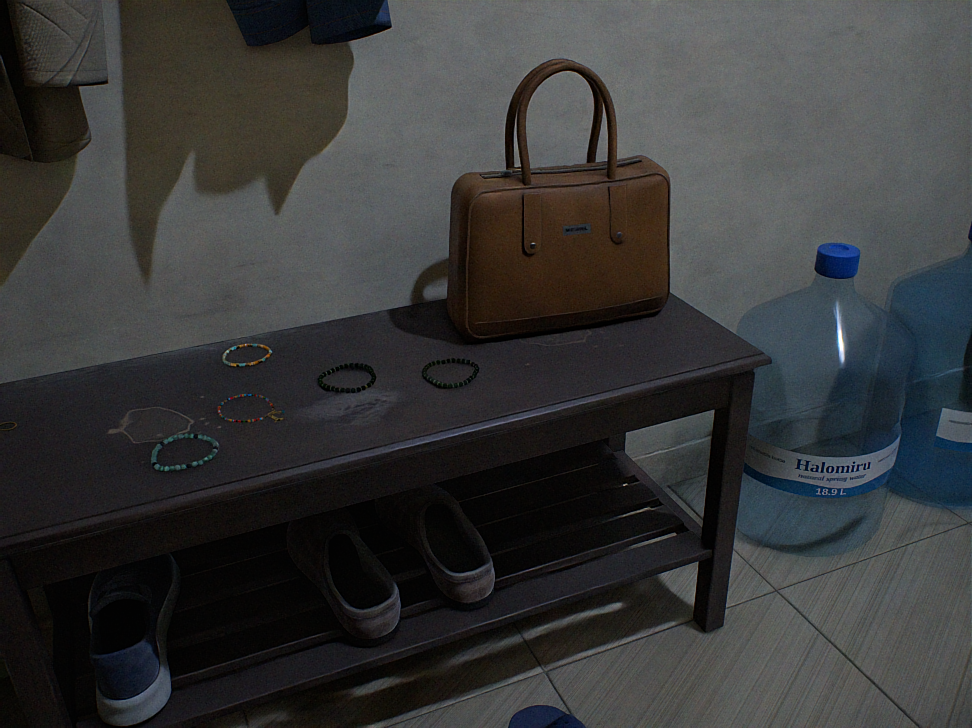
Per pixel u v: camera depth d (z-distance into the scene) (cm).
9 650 90.7
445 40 117.3
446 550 126.8
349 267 125.4
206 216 114.9
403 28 114.6
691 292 151.1
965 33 150.7
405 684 127.2
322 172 118.3
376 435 98.9
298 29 106.7
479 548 122.1
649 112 133.6
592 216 113.2
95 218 109.8
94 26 93.7
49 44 87.6
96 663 99.6
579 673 128.2
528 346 116.9
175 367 114.4
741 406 116.9
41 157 100.0
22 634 90.5
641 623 136.4
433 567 118.6
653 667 128.8
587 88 128.1
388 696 125.4
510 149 114.2
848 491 140.7
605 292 117.9
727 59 135.0
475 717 121.8
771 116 142.4
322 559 118.1
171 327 119.2
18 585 88.5
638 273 118.6
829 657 129.5
